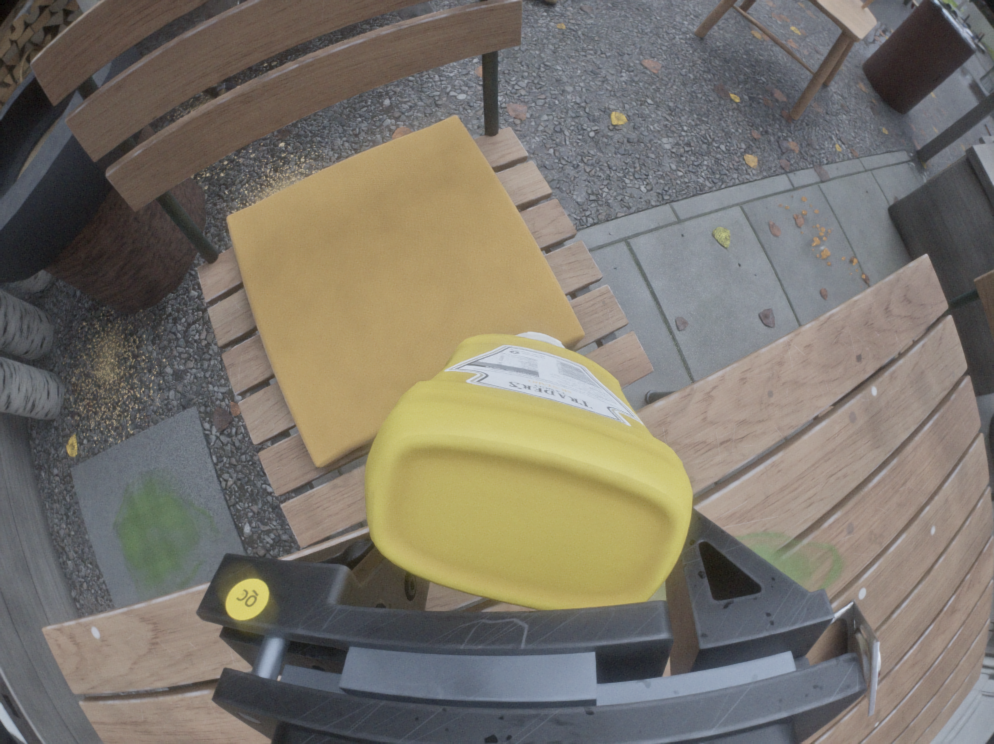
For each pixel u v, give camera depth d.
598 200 1.128
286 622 0.069
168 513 0.884
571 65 1.209
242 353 0.552
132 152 0.348
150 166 0.371
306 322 0.527
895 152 1.362
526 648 0.062
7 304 0.706
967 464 0.318
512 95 1.165
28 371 0.762
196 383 0.956
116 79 0.265
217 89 1.009
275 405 0.546
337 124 1.101
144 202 0.401
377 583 0.092
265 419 0.541
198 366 0.963
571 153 1.146
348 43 0.388
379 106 1.122
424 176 0.572
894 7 1.860
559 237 0.618
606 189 1.136
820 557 0.285
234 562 0.082
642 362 0.600
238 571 0.080
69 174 0.458
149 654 0.226
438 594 0.260
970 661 0.281
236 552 0.891
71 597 0.797
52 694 0.502
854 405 0.309
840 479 0.297
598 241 1.108
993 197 0.768
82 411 0.903
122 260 0.764
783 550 0.292
